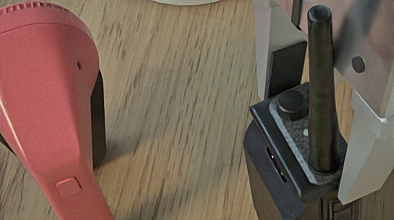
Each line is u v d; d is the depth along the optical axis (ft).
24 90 1.393
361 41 1.023
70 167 1.394
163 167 1.731
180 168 1.725
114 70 1.877
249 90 1.805
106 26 1.946
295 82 1.399
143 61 1.880
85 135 1.428
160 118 1.795
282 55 1.337
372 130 1.099
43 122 1.385
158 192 1.702
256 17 1.318
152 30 1.924
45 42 1.414
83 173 1.420
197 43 1.888
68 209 1.484
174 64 1.865
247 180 1.692
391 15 0.953
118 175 1.734
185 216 1.667
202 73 1.844
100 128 1.650
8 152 1.797
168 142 1.762
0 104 1.391
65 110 1.389
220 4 1.940
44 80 1.396
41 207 1.716
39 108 1.388
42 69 1.399
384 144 1.153
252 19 1.905
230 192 1.683
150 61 1.878
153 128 1.784
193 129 1.771
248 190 1.680
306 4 1.109
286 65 1.358
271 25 1.288
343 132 1.723
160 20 1.936
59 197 1.447
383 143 1.148
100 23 1.953
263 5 1.254
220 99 1.802
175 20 1.931
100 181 1.732
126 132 1.787
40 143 1.379
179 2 1.939
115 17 1.957
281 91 1.396
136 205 1.693
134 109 1.815
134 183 1.720
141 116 1.804
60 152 1.379
